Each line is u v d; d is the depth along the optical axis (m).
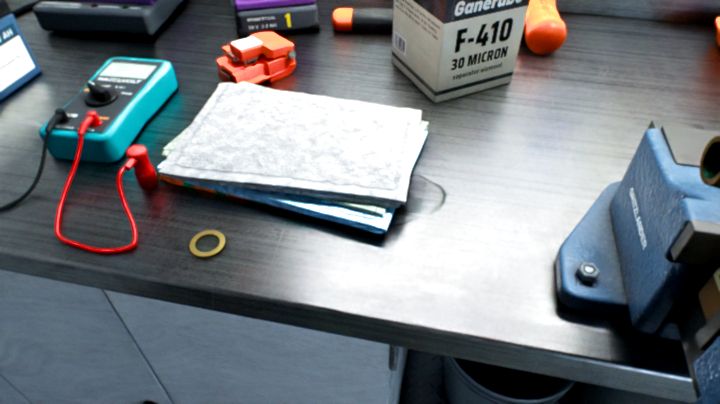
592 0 0.753
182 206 0.469
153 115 0.575
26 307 0.609
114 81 0.561
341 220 0.441
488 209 0.466
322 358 0.538
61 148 0.504
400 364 0.789
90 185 0.490
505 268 0.417
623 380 0.365
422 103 0.593
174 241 0.438
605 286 0.382
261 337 0.534
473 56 0.570
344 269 0.416
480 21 0.542
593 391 1.109
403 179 0.455
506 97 0.602
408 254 0.427
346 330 0.399
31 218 0.458
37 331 0.654
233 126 0.513
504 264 0.420
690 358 0.309
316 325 0.404
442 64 0.558
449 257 0.425
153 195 0.480
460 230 0.447
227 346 0.566
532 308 0.389
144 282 0.415
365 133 0.504
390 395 0.610
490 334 0.372
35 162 0.515
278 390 0.621
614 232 0.419
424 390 1.194
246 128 0.510
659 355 0.360
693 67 0.654
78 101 0.532
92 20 0.696
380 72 0.644
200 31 0.727
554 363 0.369
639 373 0.355
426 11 0.547
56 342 0.666
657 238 0.335
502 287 0.403
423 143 0.538
